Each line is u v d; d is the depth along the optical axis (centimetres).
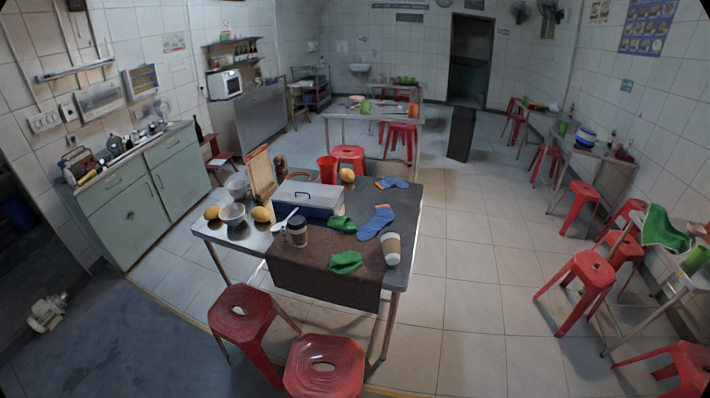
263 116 324.6
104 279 148.7
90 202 119.9
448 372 109.5
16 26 68.1
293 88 454.0
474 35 532.9
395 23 467.5
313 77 501.8
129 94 162.3
